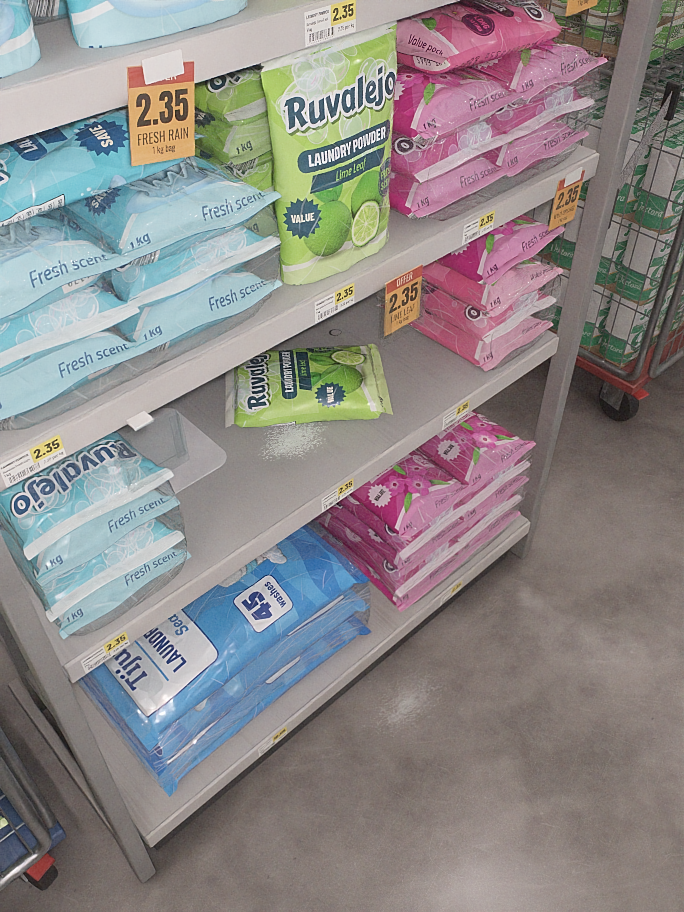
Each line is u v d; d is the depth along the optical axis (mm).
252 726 1547
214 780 1474
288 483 1292
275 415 1356
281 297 1022
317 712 1712
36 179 767
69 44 714
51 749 1646
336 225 1004
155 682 1344
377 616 1722
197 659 1367
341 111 928
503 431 1726
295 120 899
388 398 1395
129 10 697
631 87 1230
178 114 750
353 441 1360
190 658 1365
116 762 1497
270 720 1555
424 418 1400
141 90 713
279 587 1457
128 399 893
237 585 1449
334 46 903
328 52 899
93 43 704
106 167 801
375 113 964
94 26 695
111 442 1040
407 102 1060
